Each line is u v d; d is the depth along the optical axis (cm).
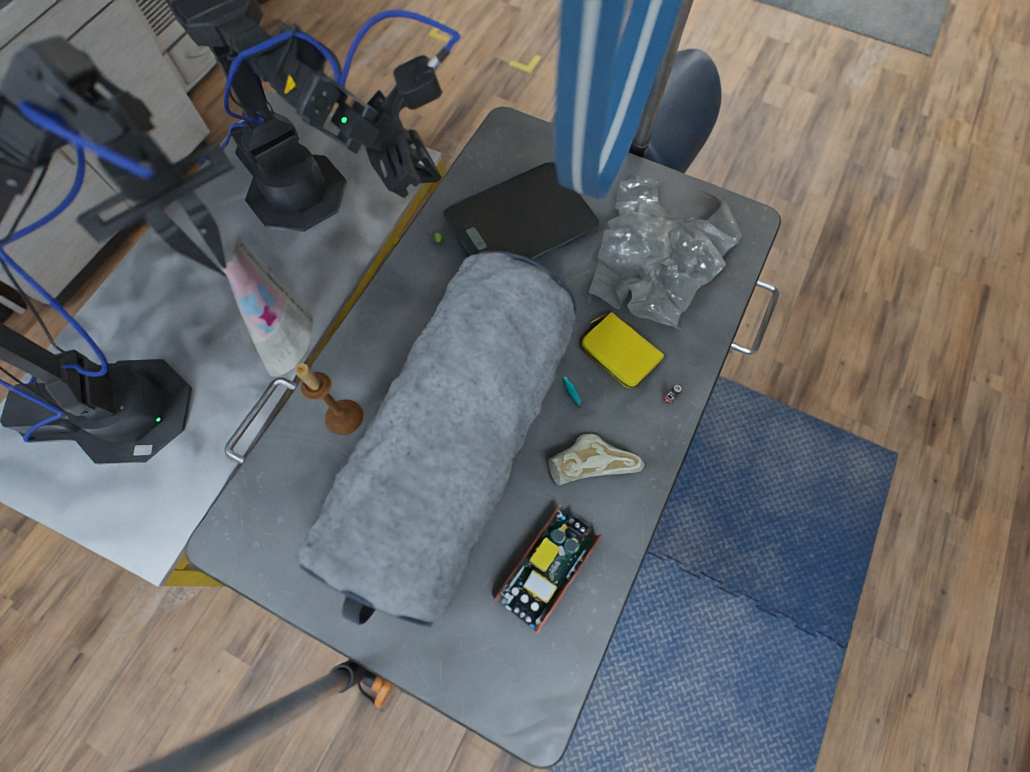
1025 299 177.1
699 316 88.4
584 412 82.4
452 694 68.9
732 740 131.8
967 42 219.7
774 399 164.0
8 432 96.2
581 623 71.9
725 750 131.0
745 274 91.3
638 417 82.2
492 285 68.0
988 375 167.4
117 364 92.0
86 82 47.3
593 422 81.9
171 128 175.4
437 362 64.8
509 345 65.9
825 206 190.2
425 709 134.9
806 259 182.4
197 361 101.2
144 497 92.2
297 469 79.2
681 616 141.7
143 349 102.0
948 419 162.3
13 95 45.0
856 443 158.5
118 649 139.5
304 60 61.9
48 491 92.5
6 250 147.4
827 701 134.9
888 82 211.6
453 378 63.7
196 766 33.8
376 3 227.1
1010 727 133.8
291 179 106.2
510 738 67.2
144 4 178.8
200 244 110.5
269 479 78.6
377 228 112.0
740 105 207.1
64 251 161.7
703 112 134.6
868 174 195.4
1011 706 135.4
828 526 150.0
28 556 147.6
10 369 167.3
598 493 78.0
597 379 84.4
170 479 93.3
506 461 65.8
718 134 201.9
